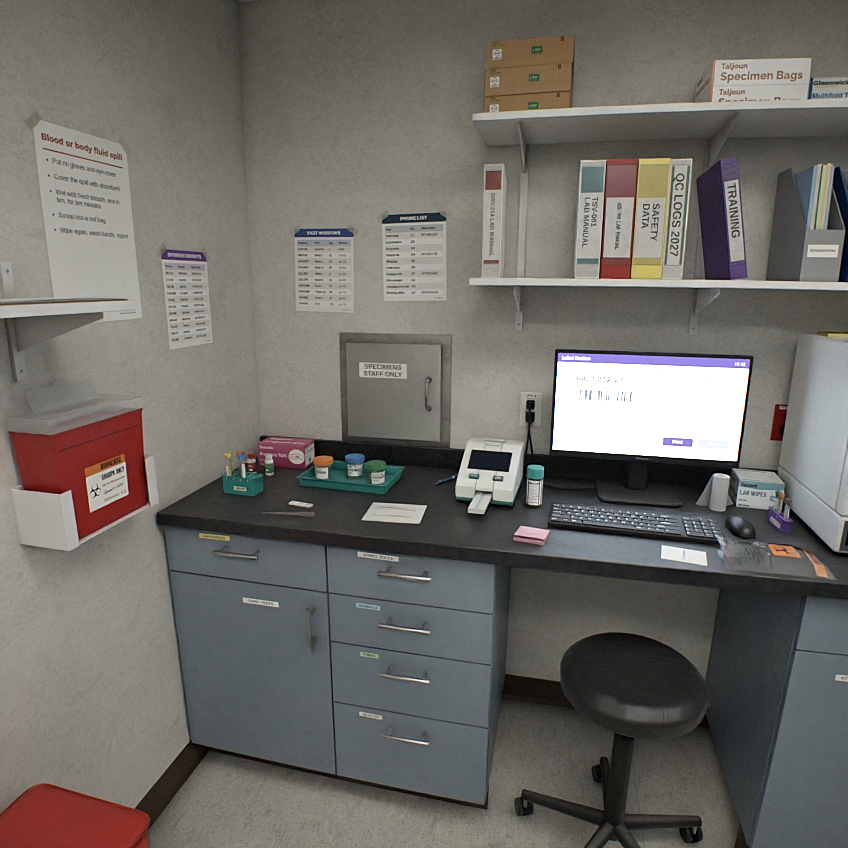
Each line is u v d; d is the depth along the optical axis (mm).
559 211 1747
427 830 1617
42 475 1140
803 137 1550
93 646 1393
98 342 1361
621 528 1461
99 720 1420
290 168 1911
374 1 1730
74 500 1173
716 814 1653
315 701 1639
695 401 1608
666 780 1780
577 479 1884
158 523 1595
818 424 1437
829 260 1371
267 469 1903
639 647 1469
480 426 1960
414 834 1604
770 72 1366
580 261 1490
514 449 1729
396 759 1620
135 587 1535
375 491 1748
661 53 1585
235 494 1735
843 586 1202
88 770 1387
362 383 1999
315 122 1857
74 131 1242
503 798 1725
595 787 1760
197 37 1636
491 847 1564
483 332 1886
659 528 1454
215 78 1738
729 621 1760
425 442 2016
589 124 1486
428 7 1699
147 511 1568
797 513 1530
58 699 1291
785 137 1560
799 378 1569
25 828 1064
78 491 1182
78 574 1338
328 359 2035
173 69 1547
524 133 1585
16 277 1134
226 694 1715
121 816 1107
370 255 1915
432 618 1485
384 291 1929
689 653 1968
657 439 1656
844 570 1259
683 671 1374
